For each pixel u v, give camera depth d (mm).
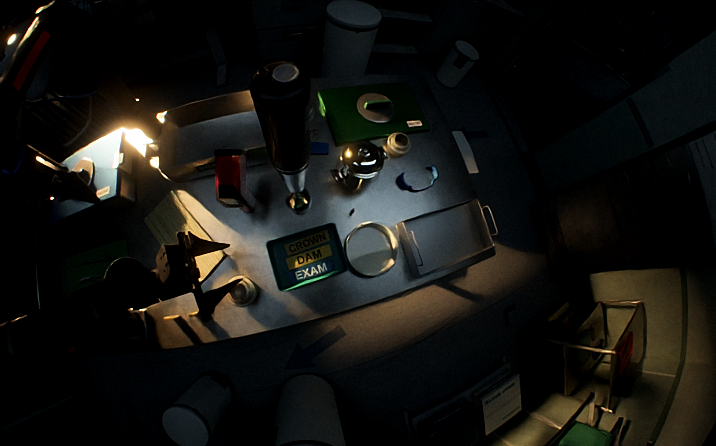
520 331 1560
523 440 955
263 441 592
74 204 337
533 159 1901
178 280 269
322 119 617
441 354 1402
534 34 1375
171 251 253
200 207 502
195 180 512
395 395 1284
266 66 180
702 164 383
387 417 1237
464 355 1429
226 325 458
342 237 556
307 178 571
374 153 490
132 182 452
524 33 1450
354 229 530
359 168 481
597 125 1167
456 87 1995
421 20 1472
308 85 187
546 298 1686
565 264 1534
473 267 1587
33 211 163
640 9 1076
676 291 671
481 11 1345
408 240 536
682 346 540
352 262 542
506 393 1183
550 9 1090
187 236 351
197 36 1457
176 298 444
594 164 1289
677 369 503
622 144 1006
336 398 1202
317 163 585
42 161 162
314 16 1246
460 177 666
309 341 1273
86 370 825
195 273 327
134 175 445
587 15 1599
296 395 953
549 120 2316
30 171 148
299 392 982
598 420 720
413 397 1299
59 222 320
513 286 1630
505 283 1619
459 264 602
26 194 536
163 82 1422
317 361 1253
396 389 1295
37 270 510
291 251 520
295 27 1296
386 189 606
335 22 1031
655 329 806
